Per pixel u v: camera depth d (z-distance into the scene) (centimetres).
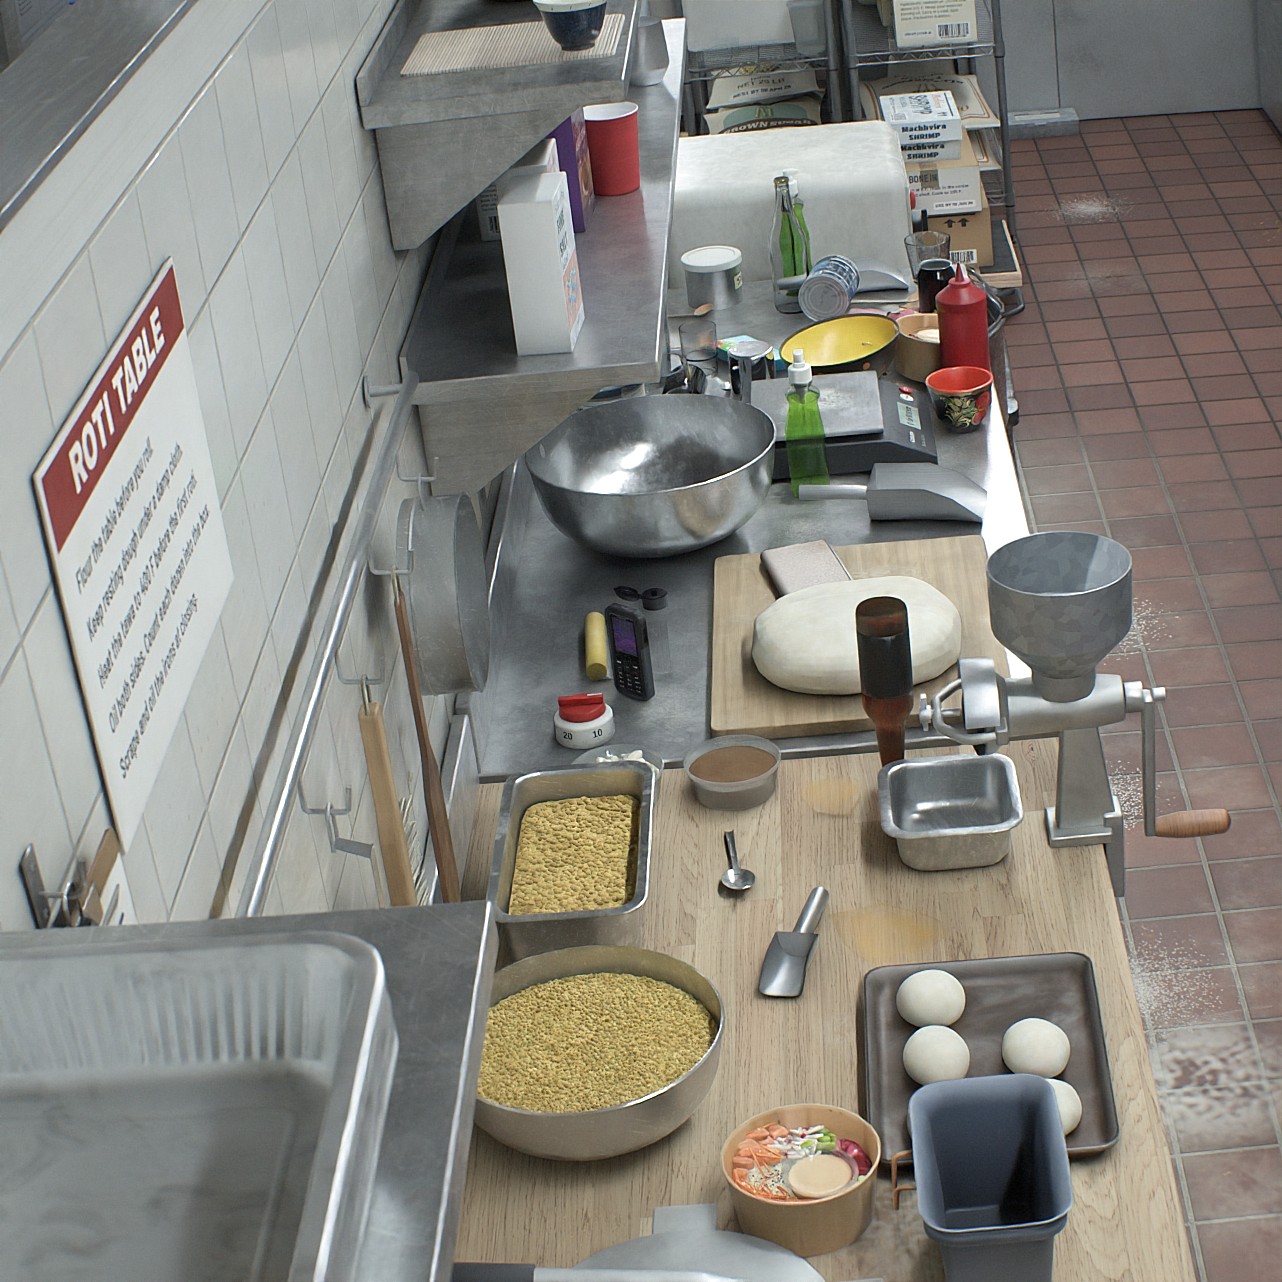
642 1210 240.0
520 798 295.6
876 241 475.9
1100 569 282.4
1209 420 615.1
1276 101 806.2
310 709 208.1
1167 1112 383.6
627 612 324.6
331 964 111.0
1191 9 832.3
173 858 181.7
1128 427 616.2
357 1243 98.5
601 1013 254.8
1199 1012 405.1
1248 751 475.5
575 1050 250.5
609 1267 226.3
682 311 459.0
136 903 171.1
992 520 367.5
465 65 290.4
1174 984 412.7
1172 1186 234.1
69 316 166.4
